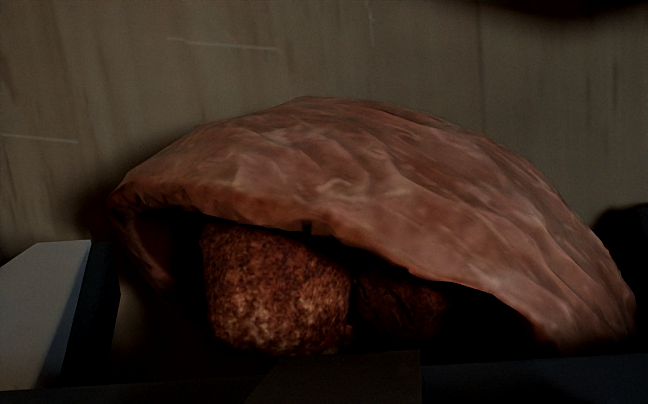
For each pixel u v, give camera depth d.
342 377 0.091
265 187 0.133
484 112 0.161
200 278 0.152
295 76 0.166
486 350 0.149
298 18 0.163
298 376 0.093
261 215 0.132
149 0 0.168
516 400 0.101
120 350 0.194
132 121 0.176
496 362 0.104
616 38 0.152
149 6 0.168
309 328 0.146
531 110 0.159
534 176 0.145
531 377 0.102
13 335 0.140
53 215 0.187
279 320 0.145
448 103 0.162
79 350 0.143
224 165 0.136
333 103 0.145
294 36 0.164
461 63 0.159
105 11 0.170
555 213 0.142
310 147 0.136
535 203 0.139
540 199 0.141
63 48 0.175
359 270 0.148
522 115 0.159
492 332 0.150
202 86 0.171
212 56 0.168
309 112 0.143
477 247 0.131
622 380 0.101
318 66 0.165
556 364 0.103
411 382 0.087
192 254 0.166
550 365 0.103
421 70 0.161
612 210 0.161
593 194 0.161
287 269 0.145
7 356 0.136
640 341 0.144
